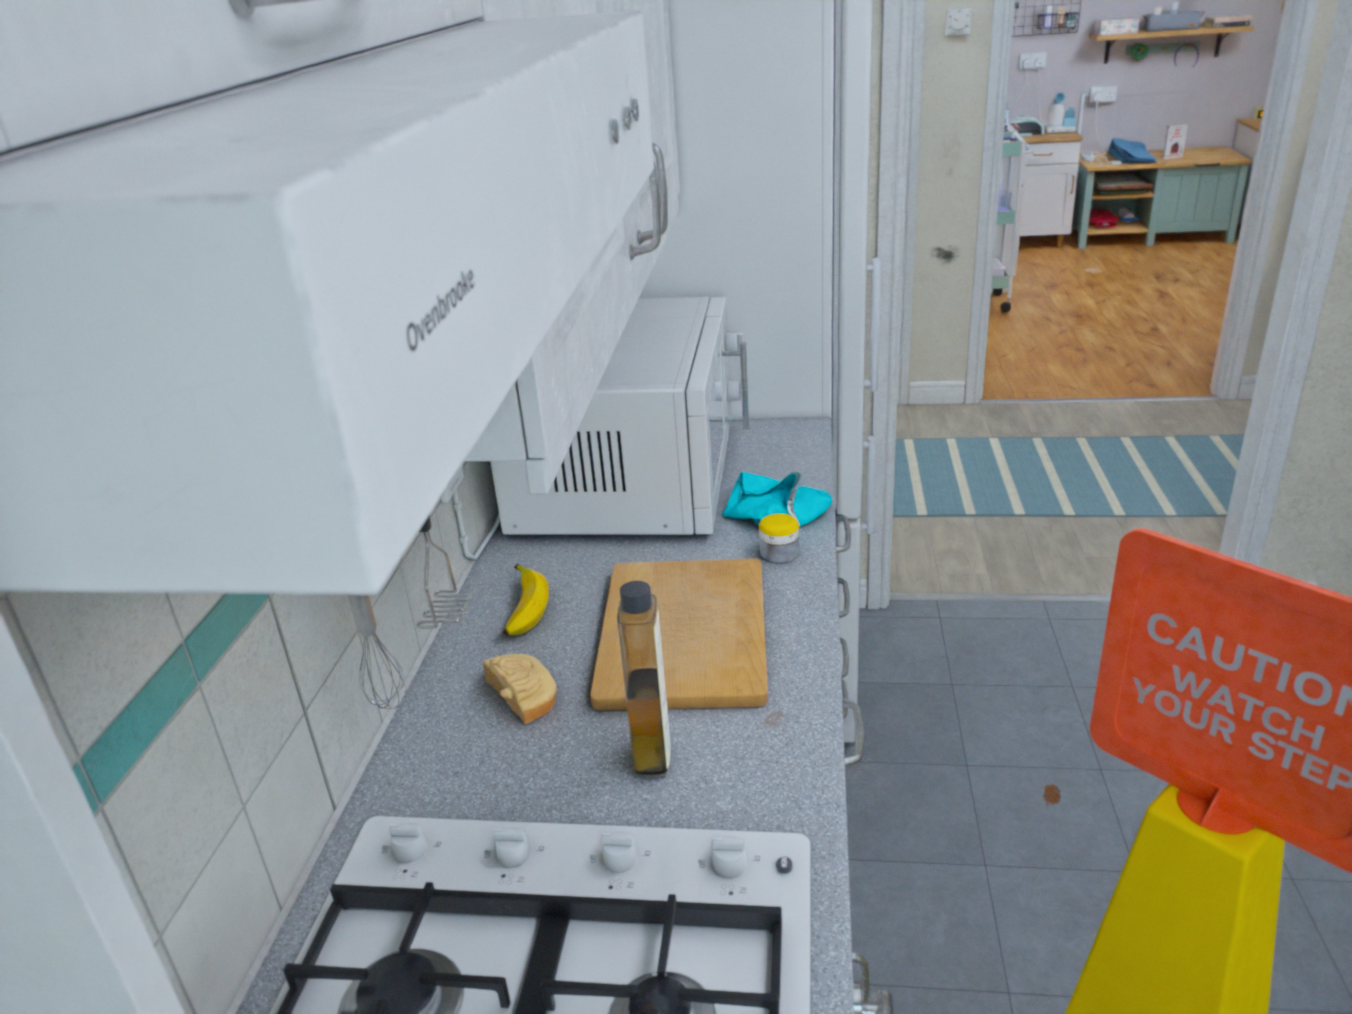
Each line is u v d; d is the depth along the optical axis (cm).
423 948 103.6
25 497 29.4
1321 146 236.8
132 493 28.9
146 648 87.3
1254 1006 104.7
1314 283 247.3
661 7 169.9
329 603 120.3
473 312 37.9
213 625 97.0
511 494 170.2
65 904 35.0
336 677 122.0
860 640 293.9
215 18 42.7
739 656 139.1
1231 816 94.8
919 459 388.7
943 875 220.0
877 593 304.4
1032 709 263.6
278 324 25.8
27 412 28.0
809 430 205.0
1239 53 590.1
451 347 35.6
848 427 211.1
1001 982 197.1
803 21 175.9
